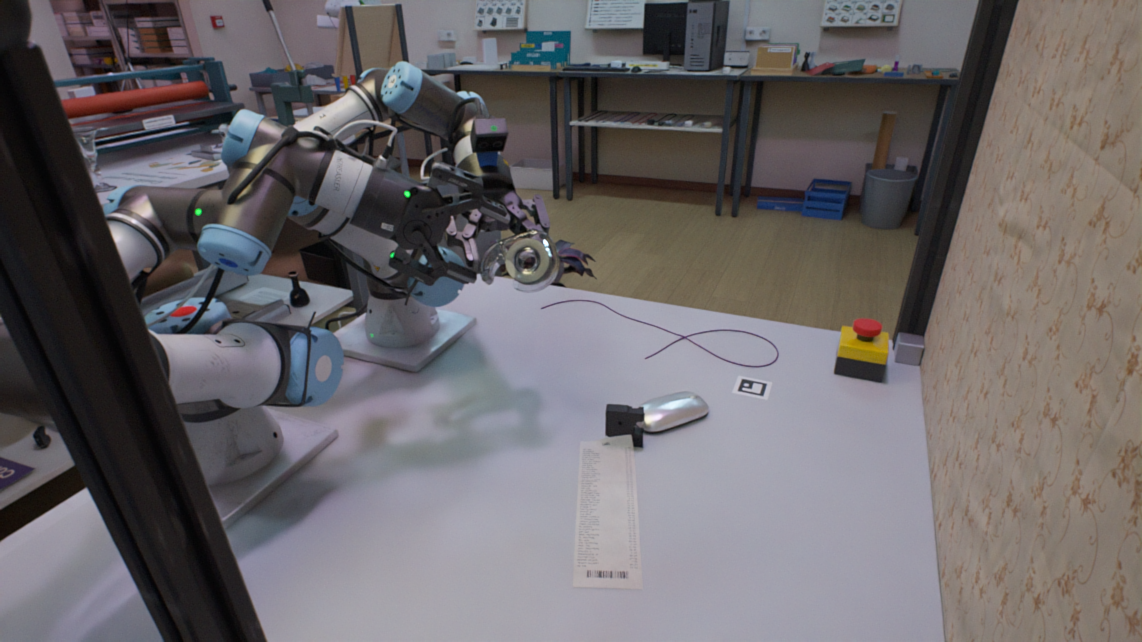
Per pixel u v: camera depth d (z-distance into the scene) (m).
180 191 0.628
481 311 1.209
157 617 0.189
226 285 2.784
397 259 0.743
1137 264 0.349
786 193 4.584
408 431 0.878
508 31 4.904
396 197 0.680
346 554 0.685
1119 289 0.365
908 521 0.706
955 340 0.774
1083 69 0.498
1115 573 0.311
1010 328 0.560
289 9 5.629
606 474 0.787
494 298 1.260
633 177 5.004
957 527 0.608
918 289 0.980
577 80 4.786
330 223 0.816
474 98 0.806
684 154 4.771
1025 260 0.554
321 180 0.657
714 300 3.115
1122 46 0.429
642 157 4.914
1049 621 0.374
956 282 0.835
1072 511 0.371
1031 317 0.509
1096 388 0.370
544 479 0.783
